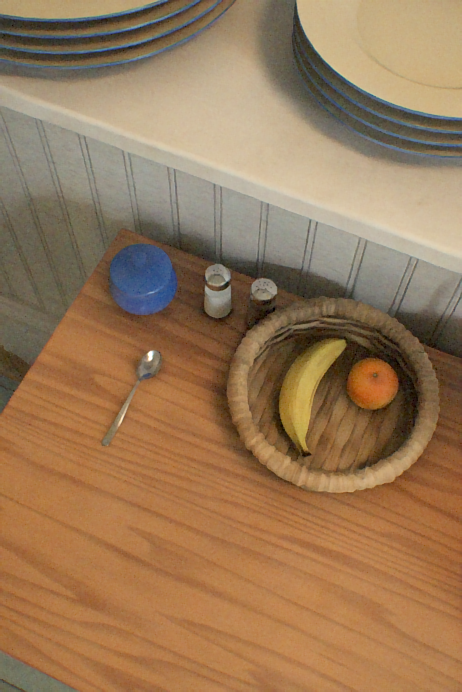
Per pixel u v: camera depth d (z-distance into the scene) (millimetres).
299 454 926
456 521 898
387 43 481
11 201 1214
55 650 824
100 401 958
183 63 520
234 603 850
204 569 867
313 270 1020
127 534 883
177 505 900
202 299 1030
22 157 1091
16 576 859
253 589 858
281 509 900
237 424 883
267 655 826
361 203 469
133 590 854
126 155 982
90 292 1031
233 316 1018
